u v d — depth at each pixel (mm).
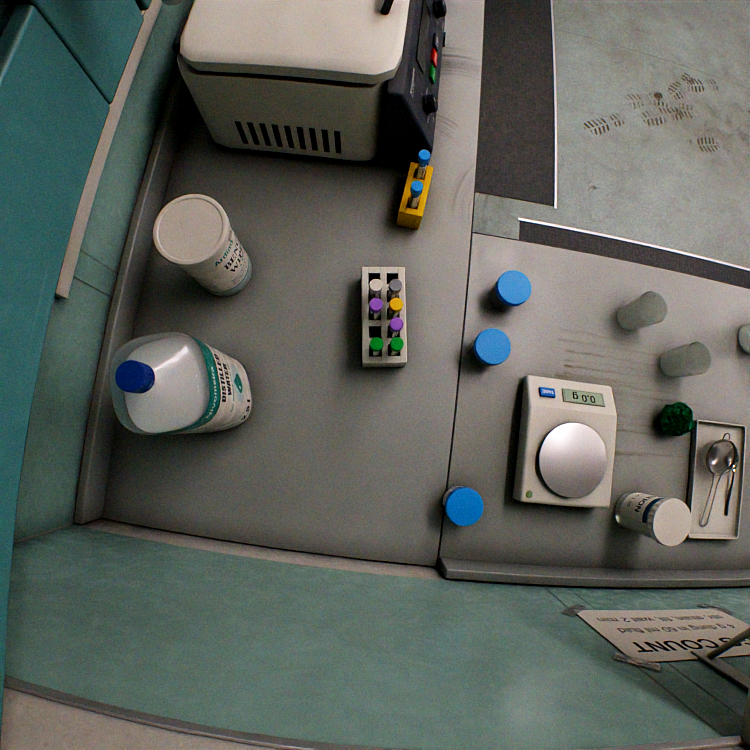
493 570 642
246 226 748
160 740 231
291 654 368
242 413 648
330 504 695
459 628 464
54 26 124
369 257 749
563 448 664
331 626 436
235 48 534
